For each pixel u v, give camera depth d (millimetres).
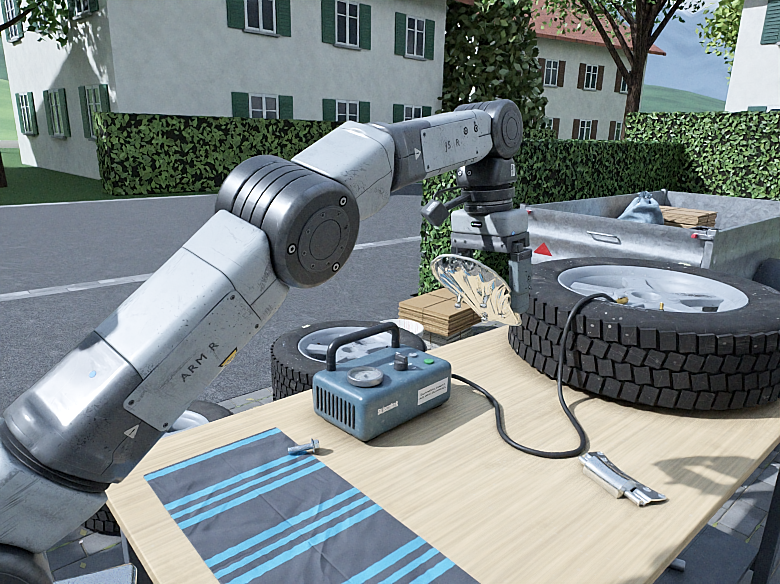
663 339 1047
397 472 886
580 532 762
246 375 3002
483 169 695
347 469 890
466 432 1010
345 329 2457
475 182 701
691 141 5679
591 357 1121
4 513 366
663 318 1069
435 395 1060
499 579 678
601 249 3142
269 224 449
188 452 925
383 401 955
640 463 927
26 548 380
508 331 1423
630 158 5082
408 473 884
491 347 1415
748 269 3192
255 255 443
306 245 465
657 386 1072
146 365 406
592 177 4753
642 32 9531
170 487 833
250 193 467
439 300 3432
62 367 417
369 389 955
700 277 1424
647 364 1068
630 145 5054
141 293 442
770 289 1273
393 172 539
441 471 891
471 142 635
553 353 1187
